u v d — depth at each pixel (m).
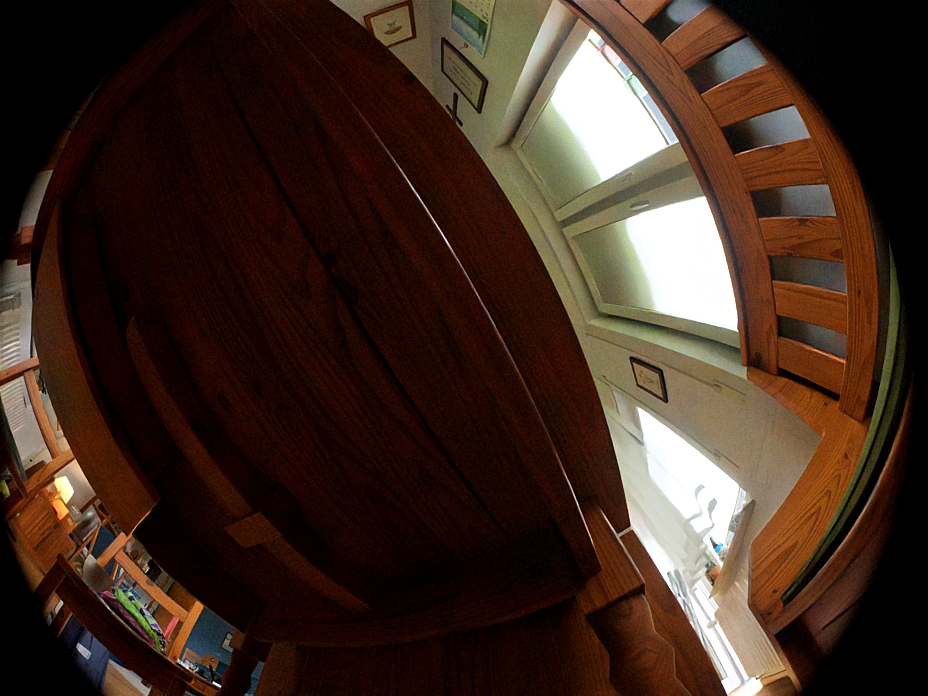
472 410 0.269
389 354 0.249
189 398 0.237
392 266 0.223
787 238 0.199
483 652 0.286
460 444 0.281
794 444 0.375
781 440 0.434
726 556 0.742
